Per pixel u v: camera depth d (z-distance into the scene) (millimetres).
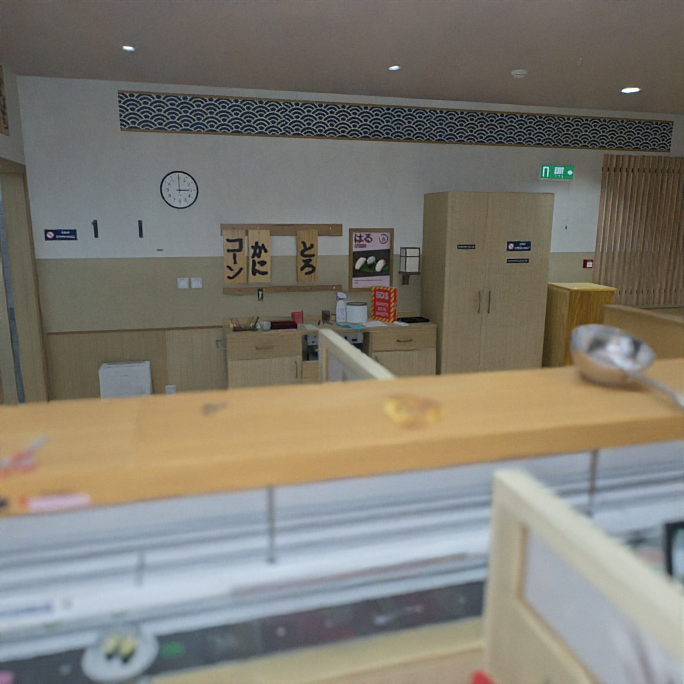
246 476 1233
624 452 1797
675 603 840
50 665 1301
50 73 4269
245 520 1478
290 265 5129
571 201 5713
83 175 4567
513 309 5169
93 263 4714
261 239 4984
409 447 1319
